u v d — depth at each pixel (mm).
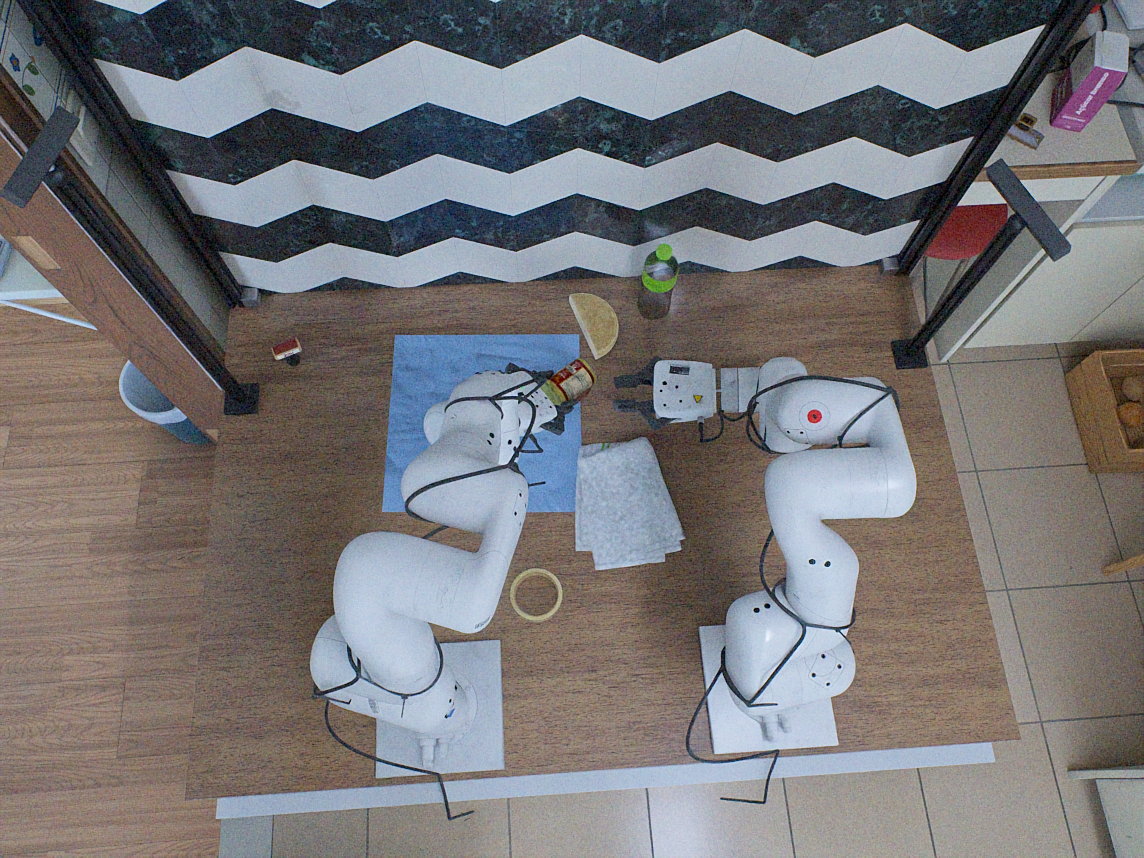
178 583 2230
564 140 1357
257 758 1393
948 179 1506
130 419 2394
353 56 1175
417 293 1715
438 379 1646
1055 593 2266
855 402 1065
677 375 1450
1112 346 2540
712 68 1239
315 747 1401
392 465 1580
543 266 1684
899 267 1726
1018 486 2374
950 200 1523
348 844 2014
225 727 1409
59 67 1291
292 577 1502
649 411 1455
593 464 1553
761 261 1720
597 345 1649
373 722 1416
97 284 1465
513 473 977
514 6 1117
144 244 1539
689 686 1447
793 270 1752
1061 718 2150
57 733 2091
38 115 1192
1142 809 1839
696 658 1465
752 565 1526
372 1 1096
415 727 1136
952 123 1381
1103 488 2376
